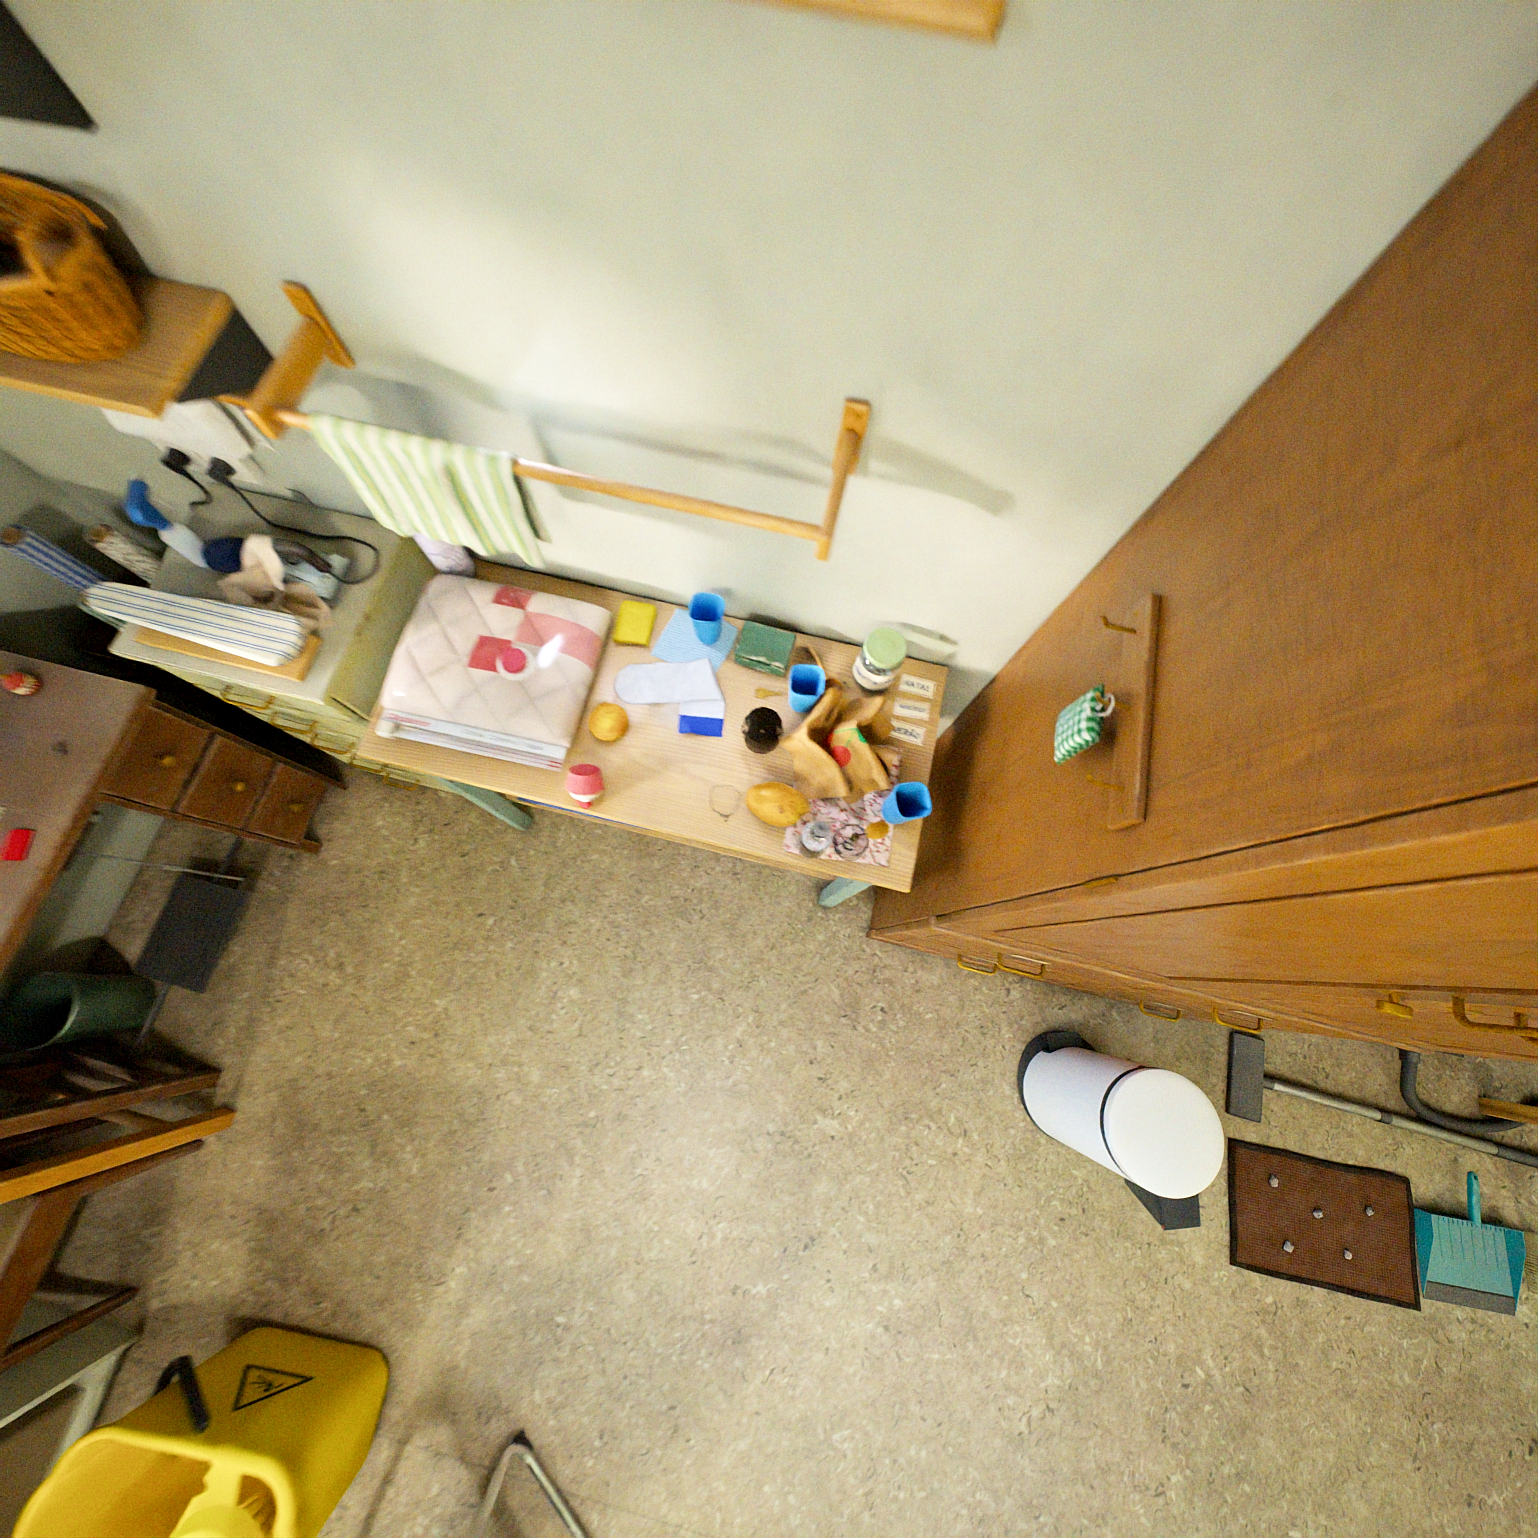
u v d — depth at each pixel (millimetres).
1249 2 410
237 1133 1721
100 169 712
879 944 1889
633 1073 1778
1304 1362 1613
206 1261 1637
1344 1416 1583
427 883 1918
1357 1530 1520
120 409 785
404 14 519
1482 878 407
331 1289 1624
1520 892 409
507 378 853
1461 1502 1538
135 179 713
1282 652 511
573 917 1897
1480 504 381
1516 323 385
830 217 582
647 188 596
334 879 1917
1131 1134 1362
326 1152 1711
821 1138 1740
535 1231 1667
